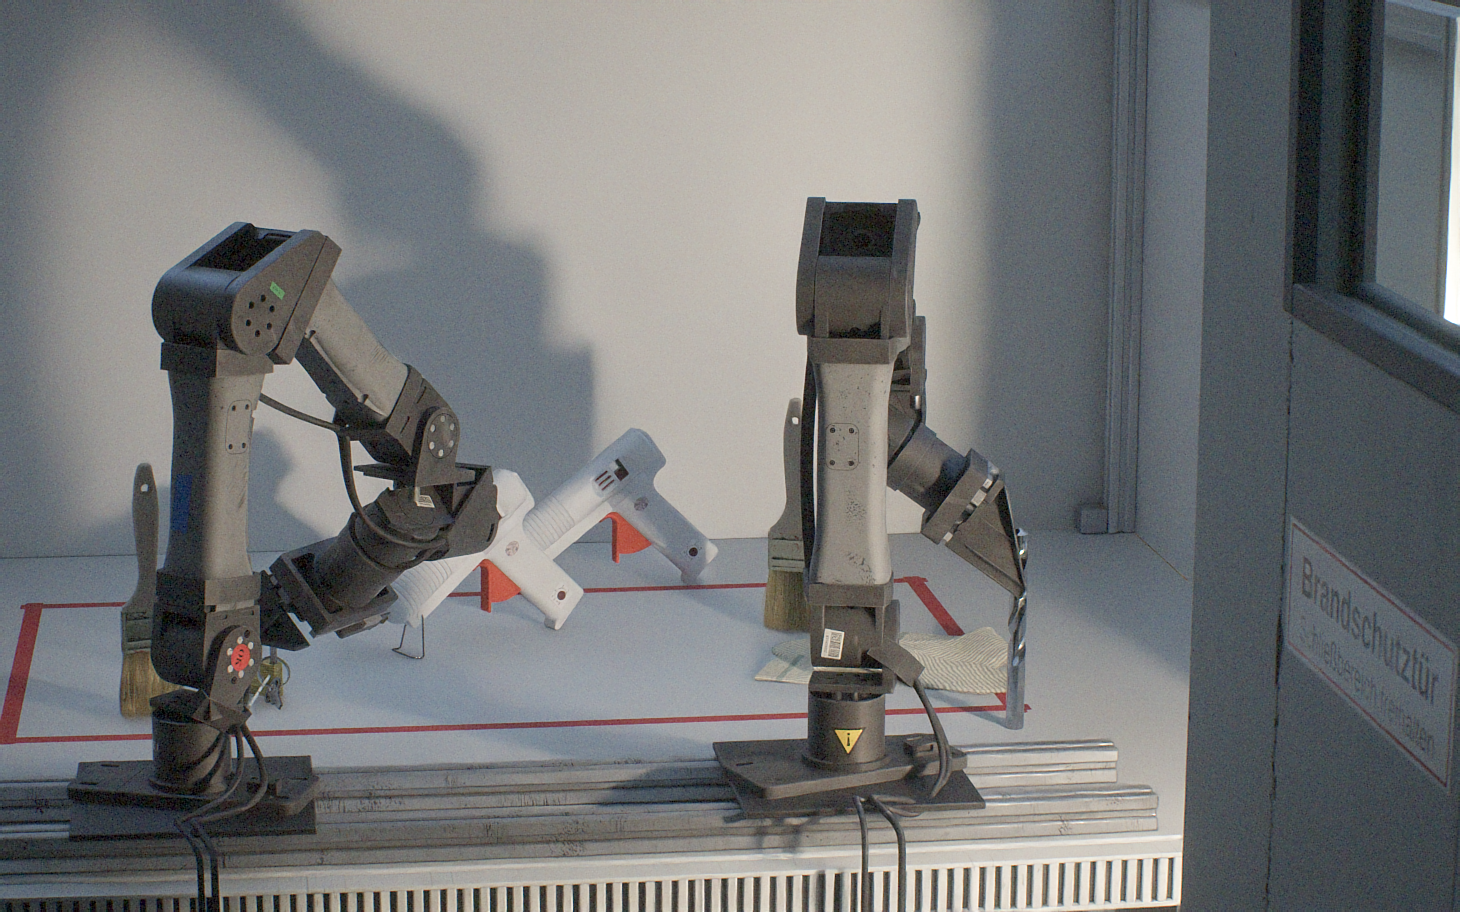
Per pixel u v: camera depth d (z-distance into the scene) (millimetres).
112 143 3464
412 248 3529
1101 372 3656
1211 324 2170
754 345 3599
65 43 3437
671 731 2942
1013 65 3573
